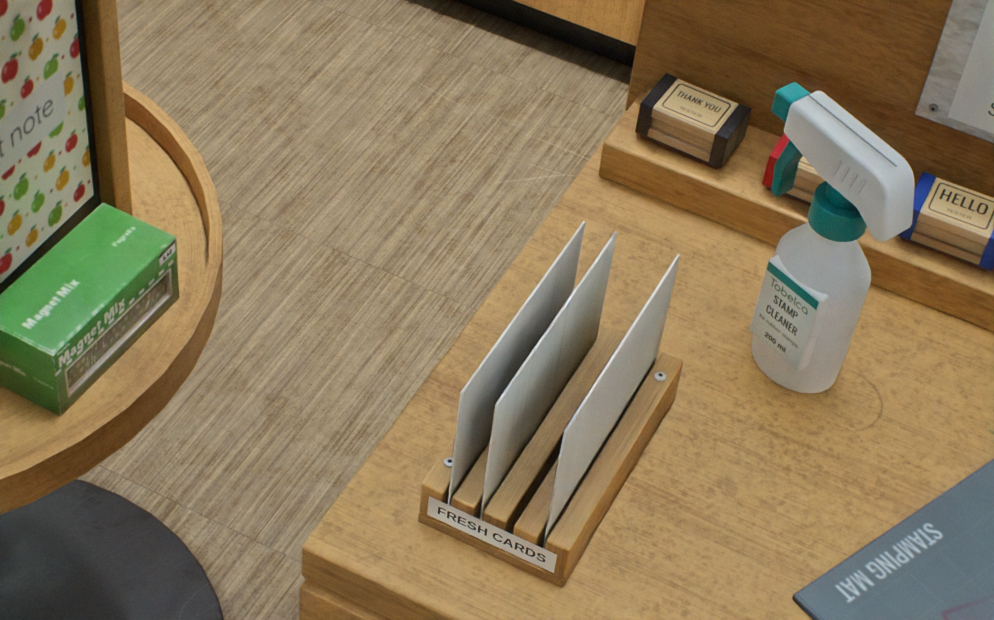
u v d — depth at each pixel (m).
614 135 1.159
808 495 0.999
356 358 2.203
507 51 2.669
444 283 2.310
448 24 2.702
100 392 1.333
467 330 1.065
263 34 2.643
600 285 0.984
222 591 1.943
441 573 0.938
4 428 1.301
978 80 1.076
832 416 1.043
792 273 1.001
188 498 2.028
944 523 0.986
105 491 2.009
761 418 1.036
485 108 2.569
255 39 2.633
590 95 2.612
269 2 2.700
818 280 0.992
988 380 1.075
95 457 1.295
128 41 2.603
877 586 0.952
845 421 1.041
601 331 1.074
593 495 0.941
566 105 2.591
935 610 0.944
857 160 0.938
